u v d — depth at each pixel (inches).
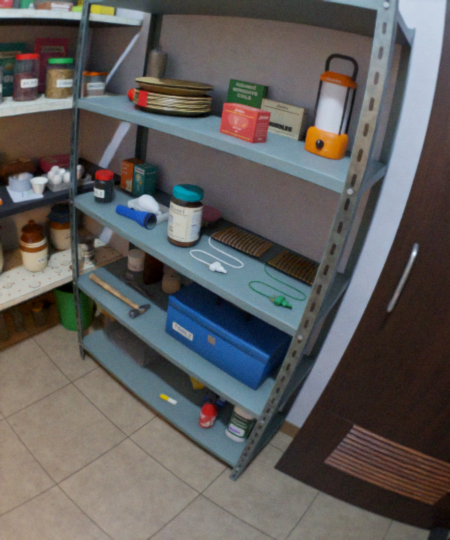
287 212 45.82
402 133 34.05
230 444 47.59
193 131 34.11
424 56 29.88
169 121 36.80
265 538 35.43
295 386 42.86
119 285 58.04
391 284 31.04
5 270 58.33
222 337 42.76
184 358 45.62
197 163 53.12
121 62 58.08
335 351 45.72
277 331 43.32
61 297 67.15
